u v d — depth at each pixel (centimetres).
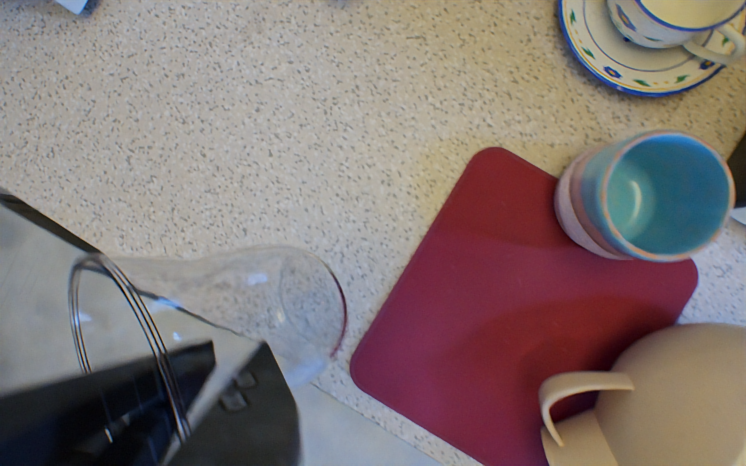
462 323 36.2
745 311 34.8
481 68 36.5
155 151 38.5
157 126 38.5
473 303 36.2
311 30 37.5
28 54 39.4
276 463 6.5
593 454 28.1
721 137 35.0
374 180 37.1
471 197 36.2
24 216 46.6
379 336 36.7
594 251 31.0
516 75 36.3
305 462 43.9
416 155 36.8
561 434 30.5
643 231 33.0
